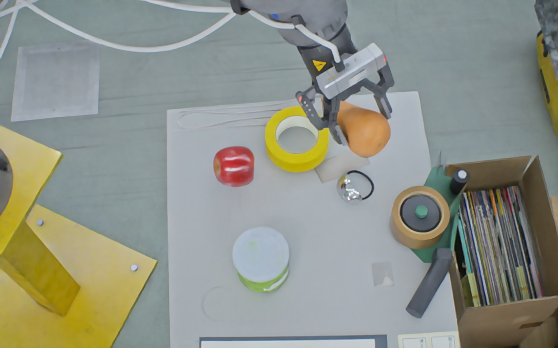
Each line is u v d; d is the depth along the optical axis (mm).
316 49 1018
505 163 1799
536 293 1780
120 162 2421
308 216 1415
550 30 2339
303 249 1388
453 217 1408
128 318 2206
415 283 1358
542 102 2494
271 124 1451
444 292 1350
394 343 1312
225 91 2526
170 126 1499
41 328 2180
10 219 1524
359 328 1325
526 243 1830
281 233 1402
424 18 2642
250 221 1412
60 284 2092
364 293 1351
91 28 2646
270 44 2603
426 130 2454
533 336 2058
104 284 2236
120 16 2666
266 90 2525
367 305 1342
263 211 1421
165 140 2452
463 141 2436
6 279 2245
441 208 1361
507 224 1853
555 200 1986
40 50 2609
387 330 1322
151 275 2261
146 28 2641
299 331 1324
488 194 1890
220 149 1476
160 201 2362
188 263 1380
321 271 1370
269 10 939
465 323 1725
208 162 1465
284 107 1513
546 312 1740
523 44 2594
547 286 1770
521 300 1636
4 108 2515
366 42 2601
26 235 1806
